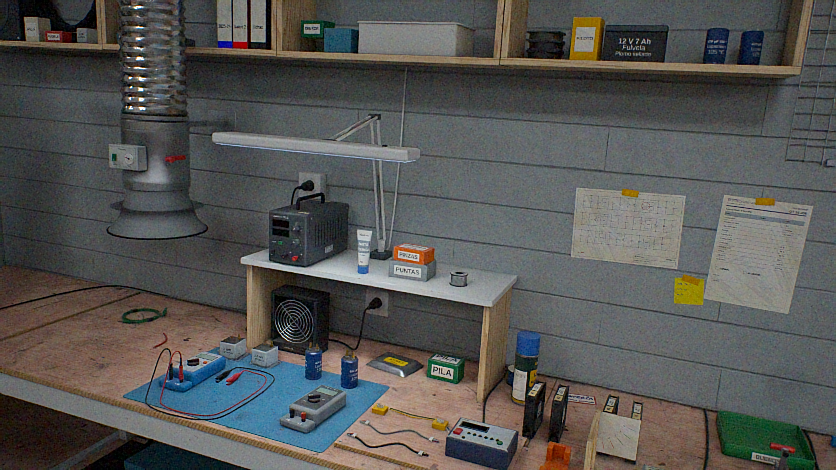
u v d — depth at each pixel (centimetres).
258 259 201.0
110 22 219.7
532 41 170.4
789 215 169.3
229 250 240.5
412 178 207.7
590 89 182.4
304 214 191.0
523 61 168.3
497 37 169.8
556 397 160.8
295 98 218.6
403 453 151.8
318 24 194.6
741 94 168.7
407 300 216.3
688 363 185.9
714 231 177.1
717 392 184.5
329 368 198.3
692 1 169.1
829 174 164.6
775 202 170.0
